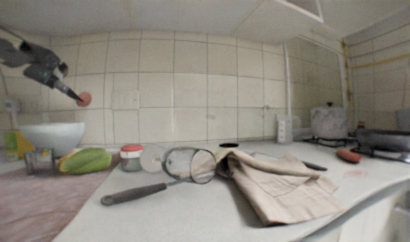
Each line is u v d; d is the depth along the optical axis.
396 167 0.299
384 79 0.822
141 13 0.497
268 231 0.169
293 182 0.277
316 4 0.497
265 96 0.814
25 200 0.185
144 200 0.243
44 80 0.372
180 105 0.696
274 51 0.818
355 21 0.672
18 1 0.364
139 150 0.383
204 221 0.197
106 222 0.170
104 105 0.603
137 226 0.175
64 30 0.475
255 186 0.270
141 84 0.643
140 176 0.345
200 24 0.622
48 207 0.170
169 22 0.590
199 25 0.630
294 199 0.231
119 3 0.405
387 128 0.819
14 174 0.270
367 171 0.292
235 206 0.233
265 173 0.315
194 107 0.715
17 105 0.467
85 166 0.293
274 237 0.157
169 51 0.667
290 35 0.675
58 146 0.358
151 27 0.616
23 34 0.475
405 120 0.503
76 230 0.140
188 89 0.701
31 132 0.307
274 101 0.832
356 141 0.673
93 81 0.581
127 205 0.222
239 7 0.493
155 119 0.669
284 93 0.849
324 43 0.947
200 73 0.713
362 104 1.003
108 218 0.179
